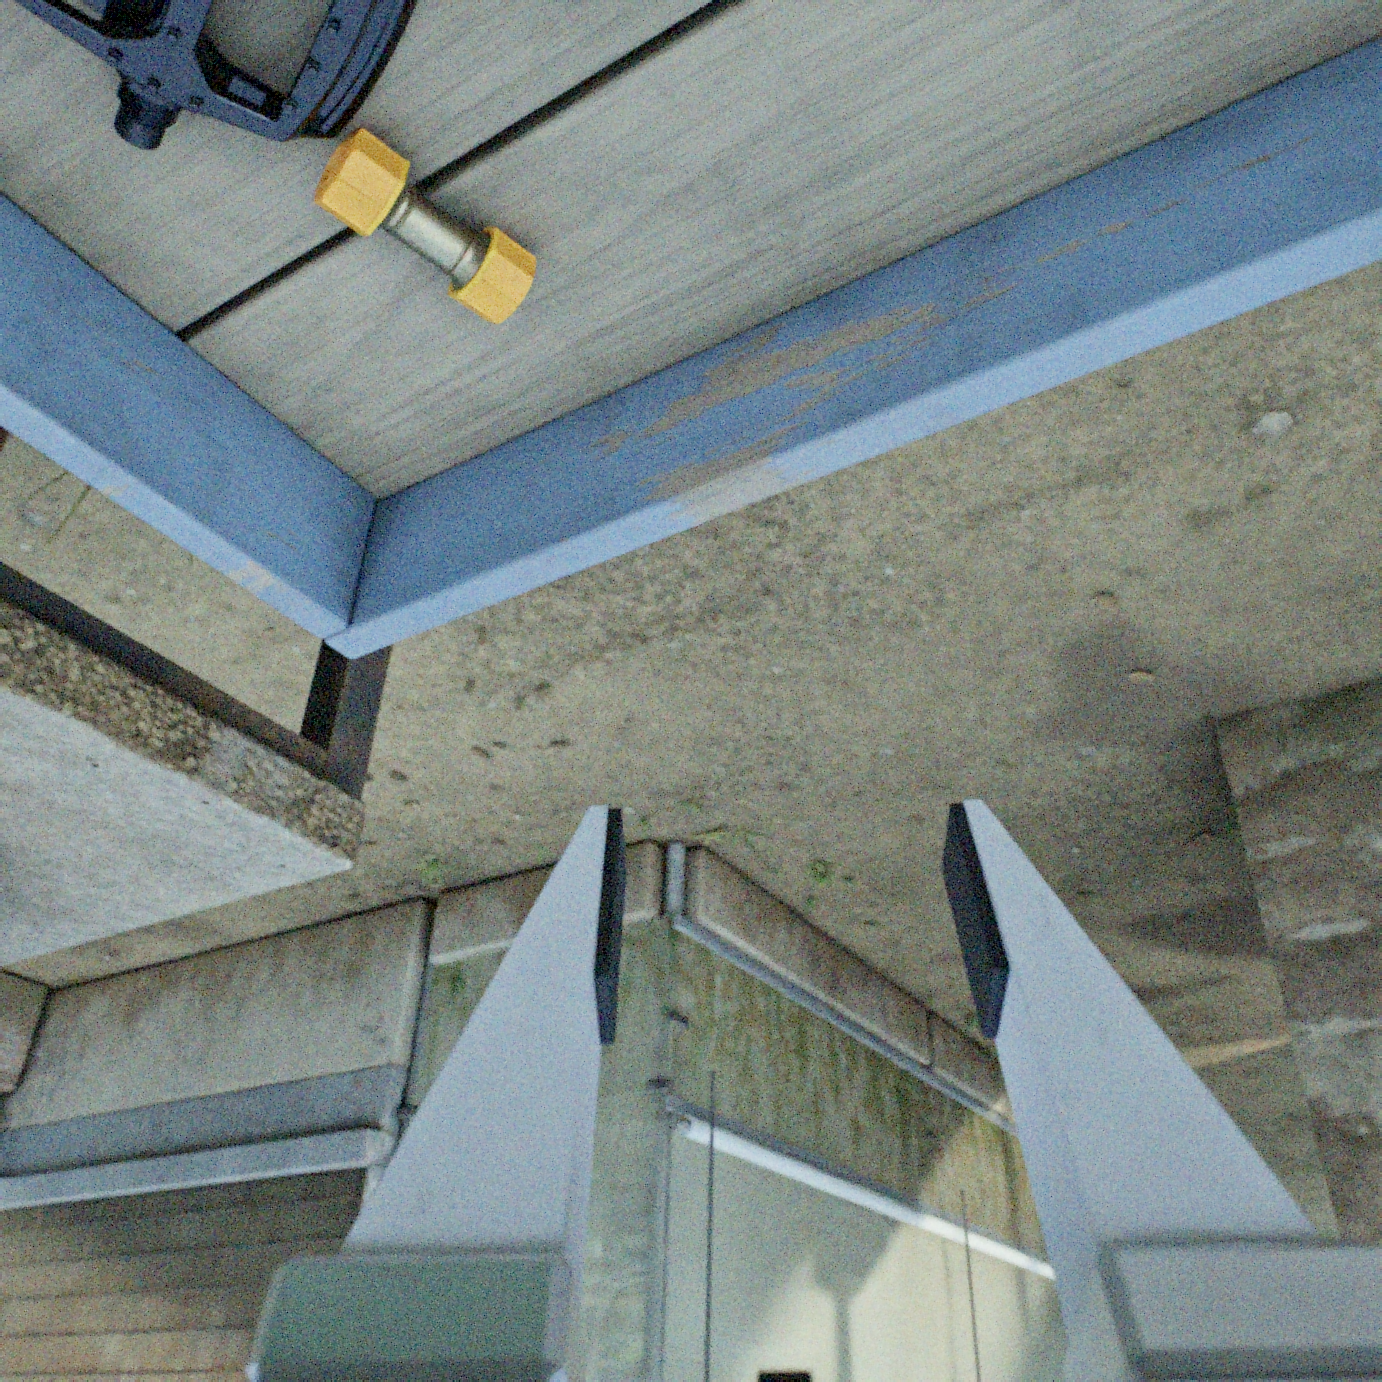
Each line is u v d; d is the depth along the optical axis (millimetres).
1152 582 1807
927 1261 3067
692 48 372
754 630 1943
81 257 444
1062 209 399
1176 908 2839
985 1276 3371
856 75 378
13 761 522
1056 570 1788
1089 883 2733
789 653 1993
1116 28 363
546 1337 107
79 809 560
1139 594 1832
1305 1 355
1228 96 380
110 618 1951
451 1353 106
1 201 418
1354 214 335
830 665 2024
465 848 2663
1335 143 351
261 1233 2620
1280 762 2009
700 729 2203
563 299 453
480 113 392
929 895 2808
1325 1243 114
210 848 593
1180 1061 134
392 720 2205
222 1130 2861
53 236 434
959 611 1877
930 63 374
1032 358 377
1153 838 2528
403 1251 116
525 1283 111
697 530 1736
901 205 416
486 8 363
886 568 1796
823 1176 2607
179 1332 2609
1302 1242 115
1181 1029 3609
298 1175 2664
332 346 476
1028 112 386
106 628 551
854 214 420
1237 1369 105
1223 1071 3974
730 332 465
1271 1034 3626
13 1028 3397
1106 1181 121
